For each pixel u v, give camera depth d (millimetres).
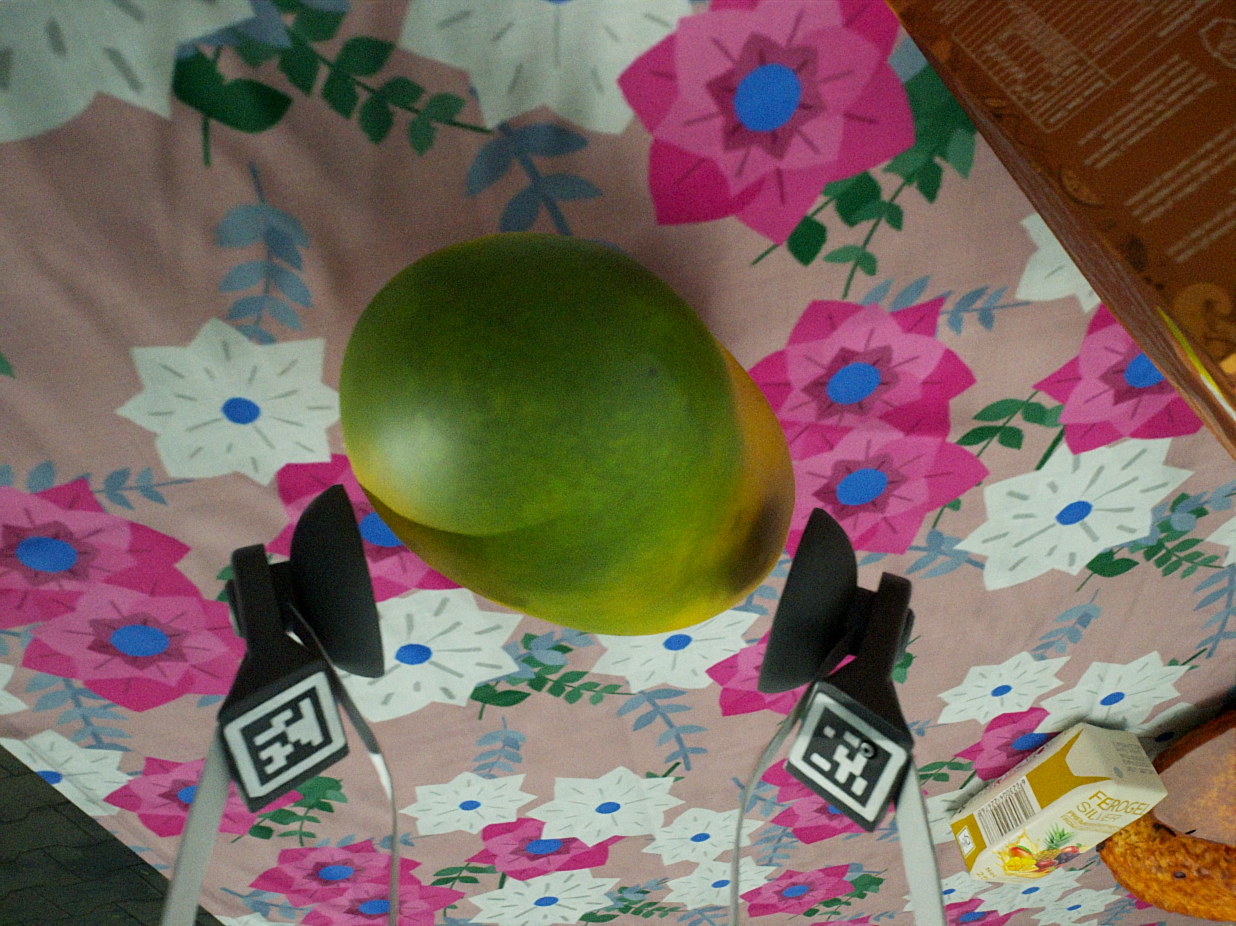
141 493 282
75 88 202
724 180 240
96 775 380
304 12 198
